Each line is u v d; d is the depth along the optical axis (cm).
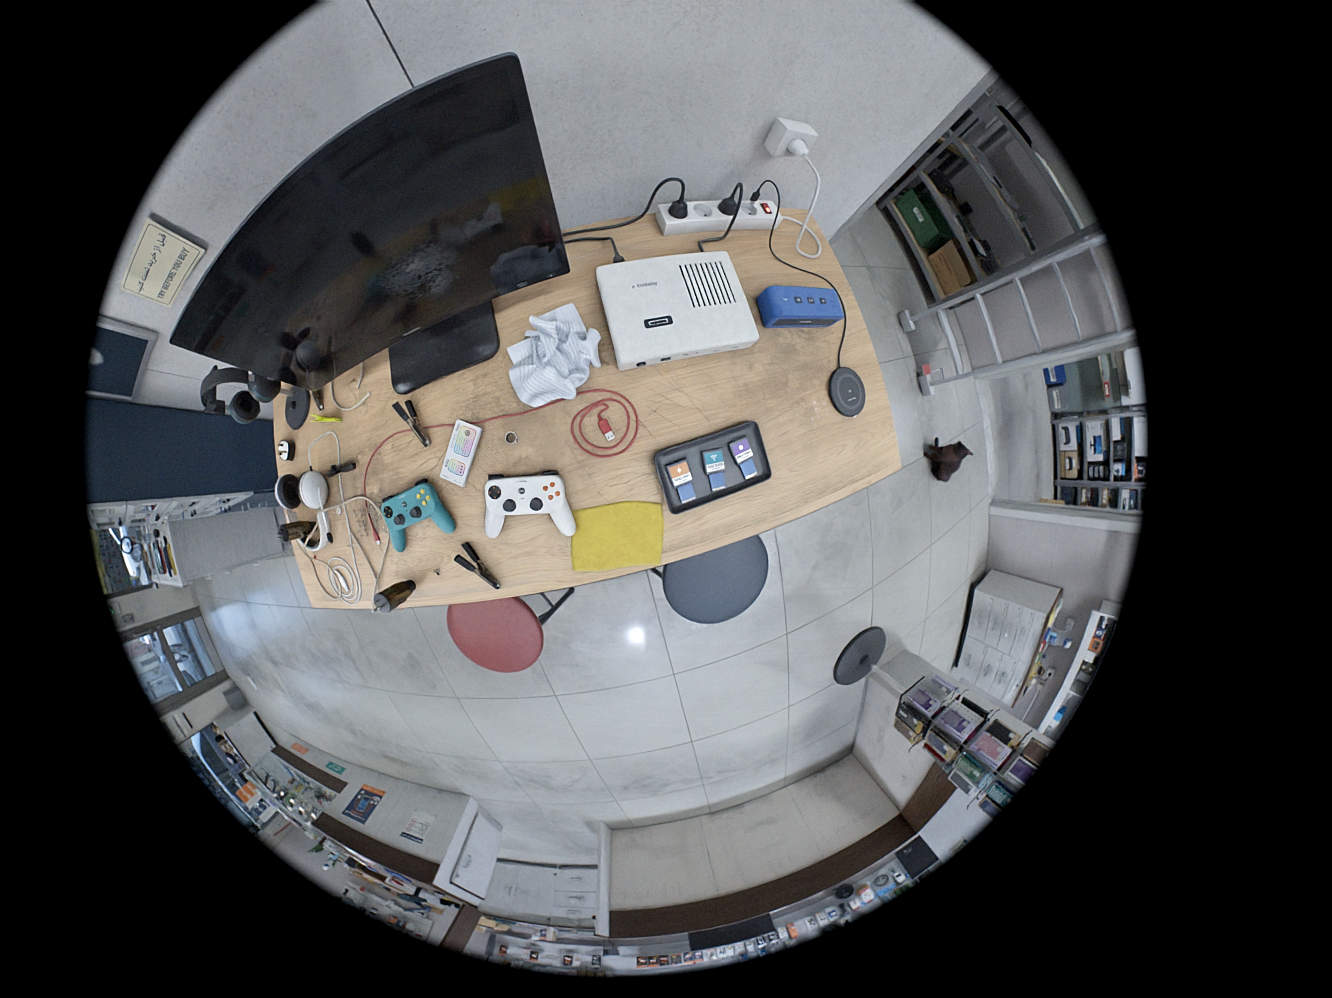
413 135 13.4
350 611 120.2
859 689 118.4
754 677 119.7
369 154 12.8
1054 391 113.0
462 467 48.4
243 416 34.6
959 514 122.5
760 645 120.7
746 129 33.6
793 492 49.5
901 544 122.1
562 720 118.8
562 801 115.3
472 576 48.9
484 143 17.3
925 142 22.9
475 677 119.6
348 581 48.6
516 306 50.7
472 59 15.0
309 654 118.1
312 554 48.8
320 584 48.1
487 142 17.3
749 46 16.1
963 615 119.1
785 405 50.1
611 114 29.9
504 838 111.2
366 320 32.8
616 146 37.0
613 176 44.3
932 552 121.6
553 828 113.1
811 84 20.6
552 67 19.6
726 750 117.5
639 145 37.4
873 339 126.1
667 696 119.6
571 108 27.5
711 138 36.4
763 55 17.2
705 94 26.5
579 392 49.8
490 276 36.4
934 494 123.0
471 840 77.7
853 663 115.4
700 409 50.0
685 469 48.5
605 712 119.1
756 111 29.1
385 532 48.2
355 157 12.2
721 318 45.3
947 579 120.8
